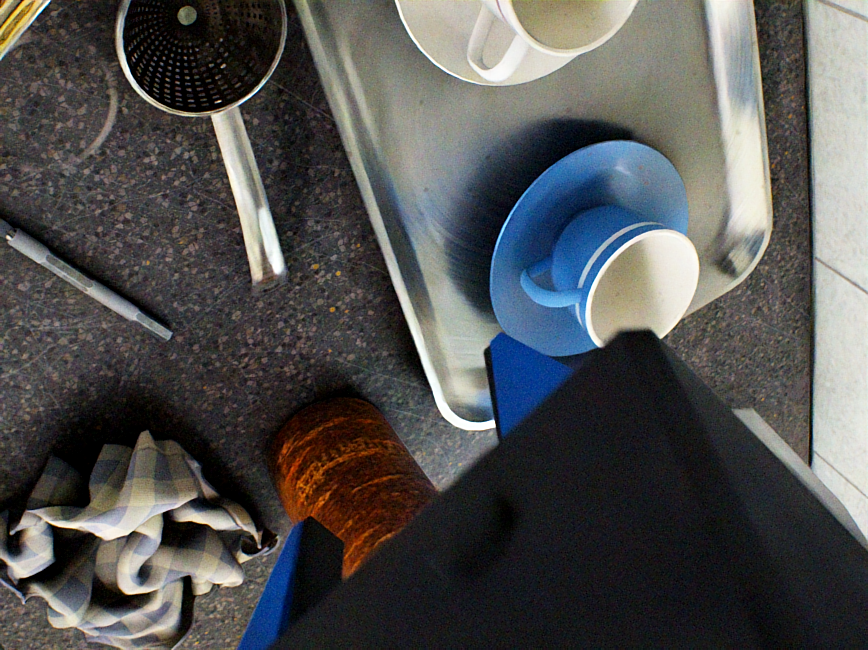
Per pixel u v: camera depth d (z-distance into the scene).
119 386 0.540
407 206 0.564
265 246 0.509
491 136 0.566
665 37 0.585
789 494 0.066
